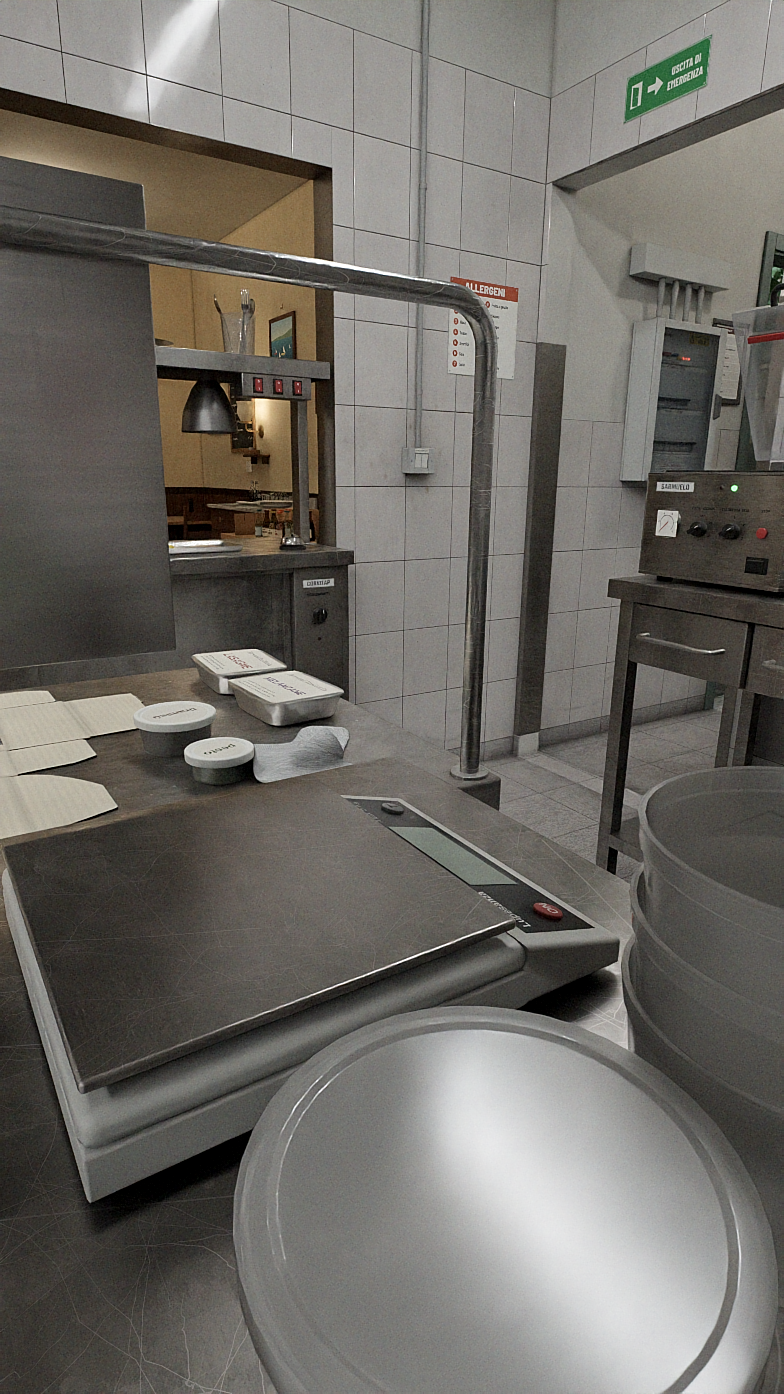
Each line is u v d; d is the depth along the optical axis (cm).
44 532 53.9
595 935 37.1
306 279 57.6
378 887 36.2
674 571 177.3
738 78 207.8
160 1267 23.9
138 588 58.3
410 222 245.9
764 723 228.8
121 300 52.9
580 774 307.8
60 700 103.7
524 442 291.9
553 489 301.1
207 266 53.8
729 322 333.7
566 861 49.4
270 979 29.6
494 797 79.3
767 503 156.3
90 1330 22.1
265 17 209.3
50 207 49.4
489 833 53.1
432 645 292.3
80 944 31.6
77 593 56.0
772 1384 21.0
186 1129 26.5
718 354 317.8
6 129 419.2
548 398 288.8
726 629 163.4
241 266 54.8
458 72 242.2
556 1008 35.7
